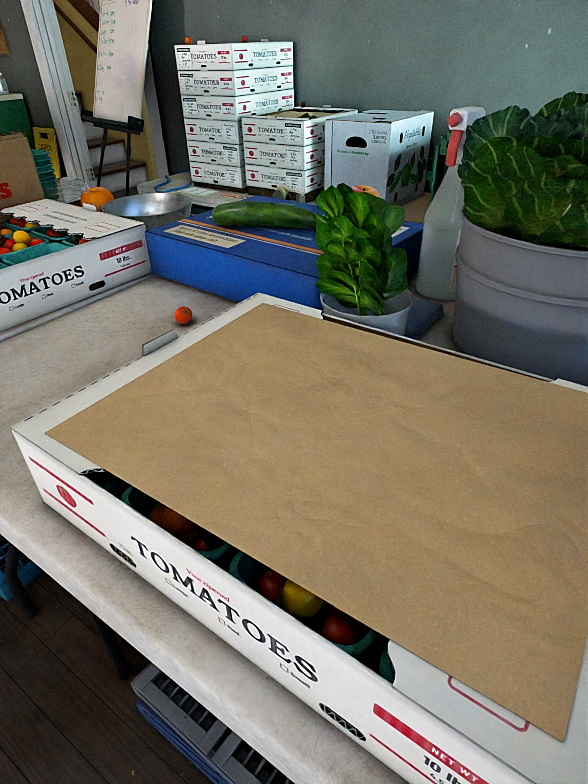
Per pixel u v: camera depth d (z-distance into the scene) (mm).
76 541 437
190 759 902
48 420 429
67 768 928
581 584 286
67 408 443
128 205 1161
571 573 292
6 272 747
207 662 348
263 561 306
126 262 905
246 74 2247
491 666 251
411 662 254
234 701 329
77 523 441
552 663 251
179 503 346
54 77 3582
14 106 3788
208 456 385
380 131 1962
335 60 2376
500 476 359
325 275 625
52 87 3597
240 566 331
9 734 977
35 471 440
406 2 2095
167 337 532
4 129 3783
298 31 2411
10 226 1004
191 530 365
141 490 358
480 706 237
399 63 2223
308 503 343
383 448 387
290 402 440
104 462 383
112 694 1033
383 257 567
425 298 827
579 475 357
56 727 985
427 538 316
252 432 408
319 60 2420
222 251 796
